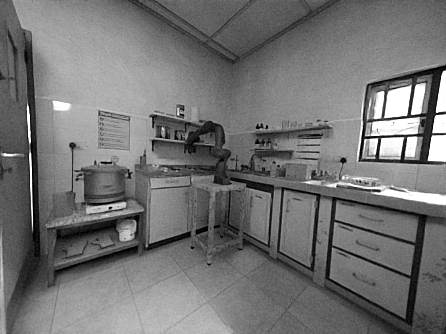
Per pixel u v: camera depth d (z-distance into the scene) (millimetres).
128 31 1930
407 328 1049
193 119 2408
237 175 2092
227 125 3058
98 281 1345
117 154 1950
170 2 1937
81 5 1665
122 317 1067
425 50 1341
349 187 1233
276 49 2339
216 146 1723
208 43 2567
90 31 1722
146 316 1078
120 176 1593
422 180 1346
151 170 1724
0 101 857
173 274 1448
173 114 2358
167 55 2235
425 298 989
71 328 994
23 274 1231
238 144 2917
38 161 1560
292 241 1595
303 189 1458
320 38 1912
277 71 2327
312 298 1284
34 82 1511
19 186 1158
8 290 920
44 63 1539
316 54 1942
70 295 1212
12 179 1012
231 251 1835
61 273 1421
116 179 1555
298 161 2093
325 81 1871
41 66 1529
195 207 1818
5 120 920
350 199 1205
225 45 2588
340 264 1302
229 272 1505
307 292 1338
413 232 1018
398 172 1443
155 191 1718
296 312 1160
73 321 1034
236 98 2961
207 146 2787
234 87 2996
